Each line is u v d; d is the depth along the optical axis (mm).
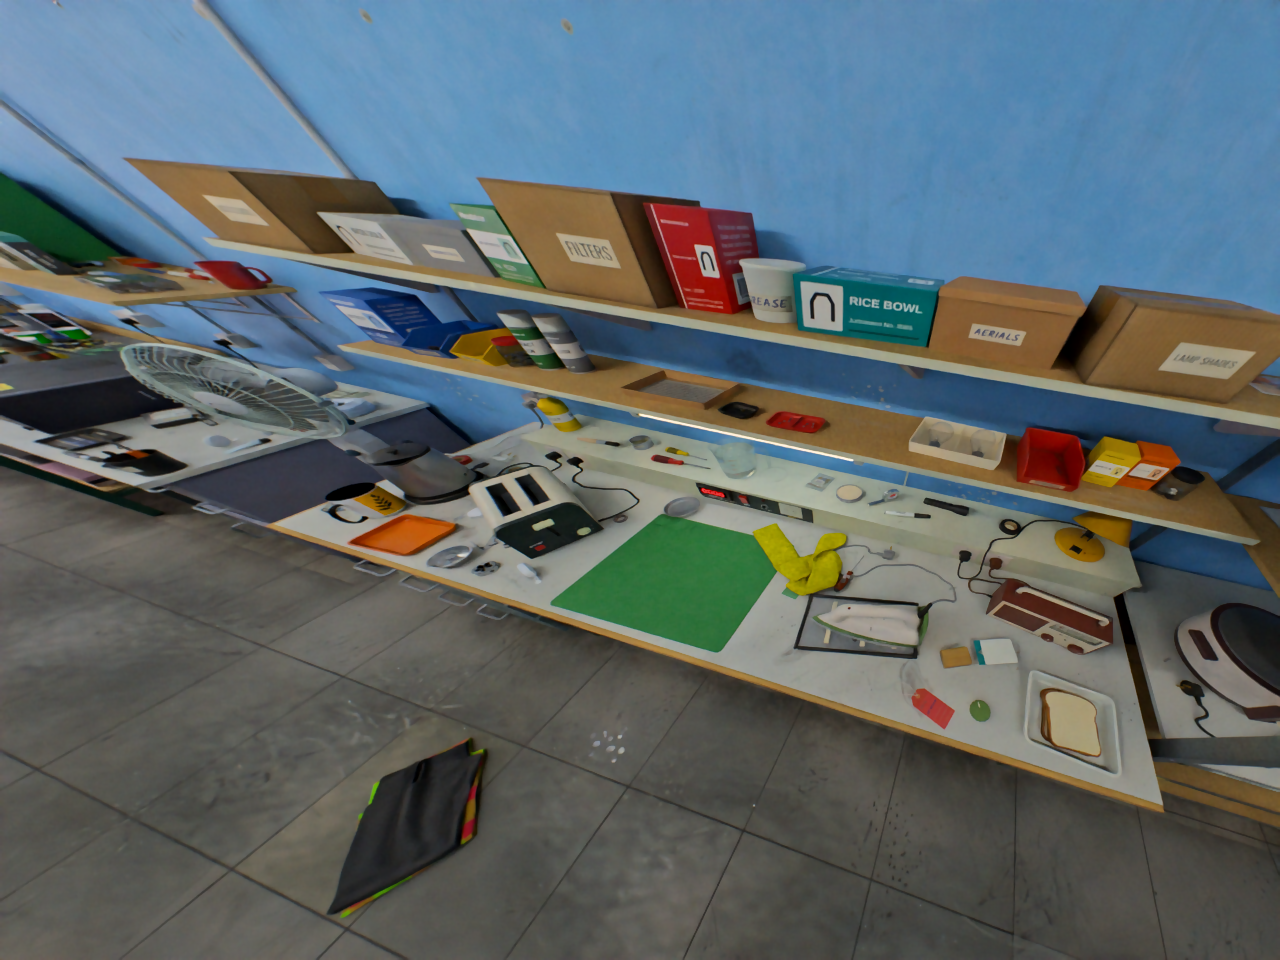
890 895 970
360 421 1413
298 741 1113
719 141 582
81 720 1106
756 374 955
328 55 632
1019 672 813
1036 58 436
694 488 1157
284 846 943
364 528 967
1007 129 488
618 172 657
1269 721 750
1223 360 446
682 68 526
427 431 1610
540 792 1070
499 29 545
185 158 890
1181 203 500
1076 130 473
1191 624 874
